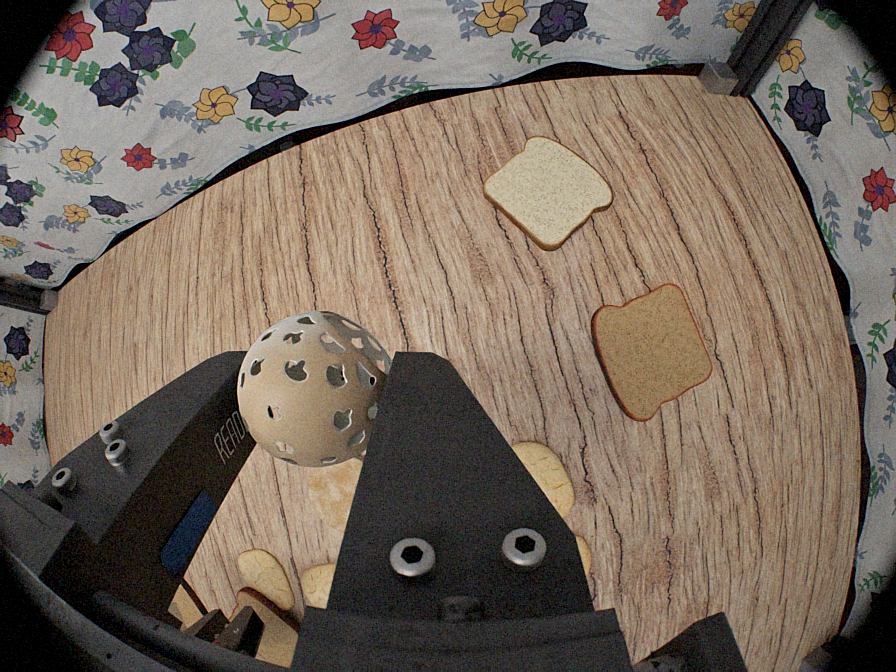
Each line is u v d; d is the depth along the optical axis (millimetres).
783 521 252
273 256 376
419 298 344
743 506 266
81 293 447
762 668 210
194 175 393
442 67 345
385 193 367
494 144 359
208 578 331
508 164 340
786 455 265
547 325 324
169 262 406
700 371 285
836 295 276
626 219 328
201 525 63
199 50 230
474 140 363
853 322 261
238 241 389
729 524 266
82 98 185
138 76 214
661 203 325
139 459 53
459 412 73
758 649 220
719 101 332
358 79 334
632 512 286
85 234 391
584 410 308
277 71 295
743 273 301
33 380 420
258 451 345
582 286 325
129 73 204
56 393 430
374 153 378
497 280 336
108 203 358
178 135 320
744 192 312
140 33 171
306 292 363
